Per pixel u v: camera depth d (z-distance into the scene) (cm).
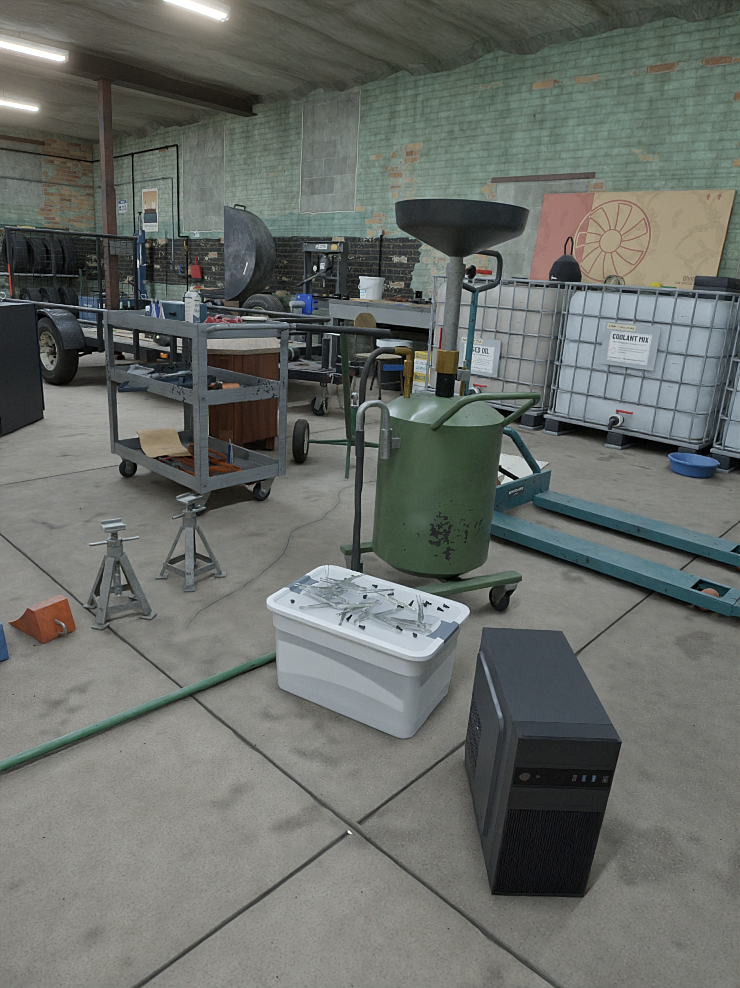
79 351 609.2
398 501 204.4
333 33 571.5
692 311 424.0
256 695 172.1
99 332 554.5
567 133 563.4
